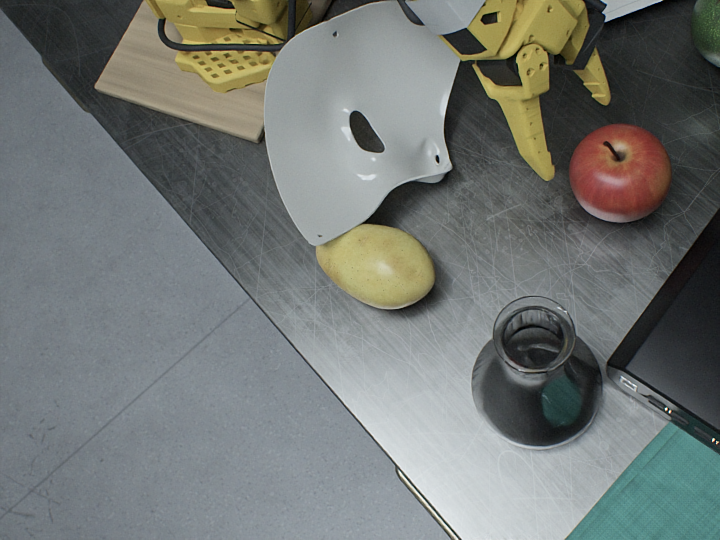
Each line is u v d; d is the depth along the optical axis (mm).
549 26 513
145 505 1575
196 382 1637
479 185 652
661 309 548
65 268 1783
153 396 1645
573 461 570
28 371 1718
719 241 552
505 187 647
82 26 786
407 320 627
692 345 533
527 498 568
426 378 610
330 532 1491
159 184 711
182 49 687
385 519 1479
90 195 1832
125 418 1641
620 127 582
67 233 1811
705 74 645
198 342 1664
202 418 1610
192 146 717
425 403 604
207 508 1549
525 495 569
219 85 707
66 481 1622
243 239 677
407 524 1469
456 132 671
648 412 571
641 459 561
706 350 530
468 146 665
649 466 557
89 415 1659
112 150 1861
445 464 587
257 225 679
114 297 1736
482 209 645
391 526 1473
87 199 1830
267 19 633
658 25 667
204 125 718
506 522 566
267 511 1526
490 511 570
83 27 786
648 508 549
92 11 790
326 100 637
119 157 1850
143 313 1710
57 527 1595
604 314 599
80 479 1618
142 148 727
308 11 679
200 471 1576
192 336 1671
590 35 543
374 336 628
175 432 1611
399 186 665
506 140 660
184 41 724
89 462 1626
